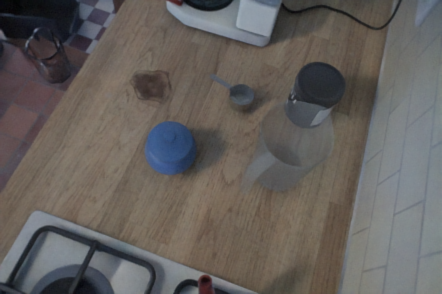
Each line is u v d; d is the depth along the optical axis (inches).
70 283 22.08
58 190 25.56
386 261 19.69
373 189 24.98
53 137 27.15
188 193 26.33
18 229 24.25
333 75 26.85
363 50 33.40
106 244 24.14
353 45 33.54
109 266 23.59
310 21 34.28
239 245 25.14
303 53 32.62
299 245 25.51
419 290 15.91
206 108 29.37
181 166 25.24
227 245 25.06
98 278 23.12
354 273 23.23
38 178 25.78
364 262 22.35
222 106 29.59
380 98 30.34
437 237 15.97
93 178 26.14
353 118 30.26
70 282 22.11
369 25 34.35
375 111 30.43
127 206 25.54
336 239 25.93
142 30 32.03
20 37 72.65
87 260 22.07
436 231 16.20
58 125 27.59
